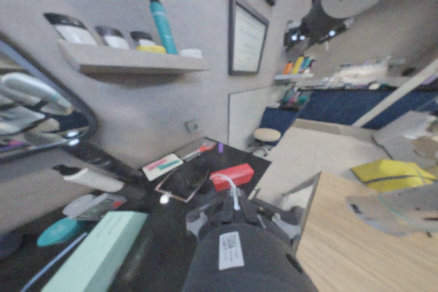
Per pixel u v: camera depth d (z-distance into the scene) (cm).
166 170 41.3
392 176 82.3
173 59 22.4
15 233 25.3
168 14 27.6
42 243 21.5
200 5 31.5
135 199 31.4
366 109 183.3
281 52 86.3
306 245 31.6
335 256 29.4
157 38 28.3
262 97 104.0
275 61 86.6
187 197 31.1
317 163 127.0
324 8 15.4
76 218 22.4
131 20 23.7
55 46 19.1
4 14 15.3
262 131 127.2
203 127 61.9
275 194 95.7
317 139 175.0
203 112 55.5
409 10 137.9
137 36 21.2
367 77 190.6
